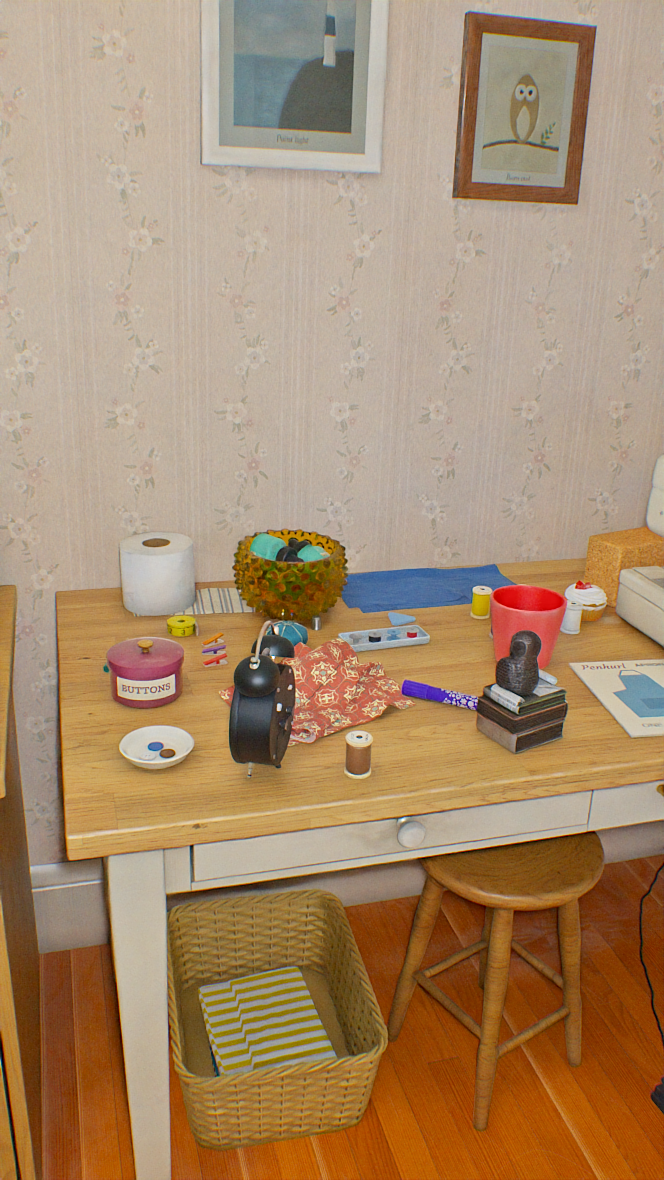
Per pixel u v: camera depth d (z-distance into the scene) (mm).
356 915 1976
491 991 1445
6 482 1531
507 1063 1631
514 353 1696
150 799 1028
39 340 1471
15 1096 1215
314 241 1534
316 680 1239
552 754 1148
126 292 1482
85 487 1569
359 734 1084
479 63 1490
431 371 1665
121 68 1372
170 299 1504
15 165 1378
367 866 1978
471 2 1471
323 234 1534
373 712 1219
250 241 1507
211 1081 1372
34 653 1643
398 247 1574
